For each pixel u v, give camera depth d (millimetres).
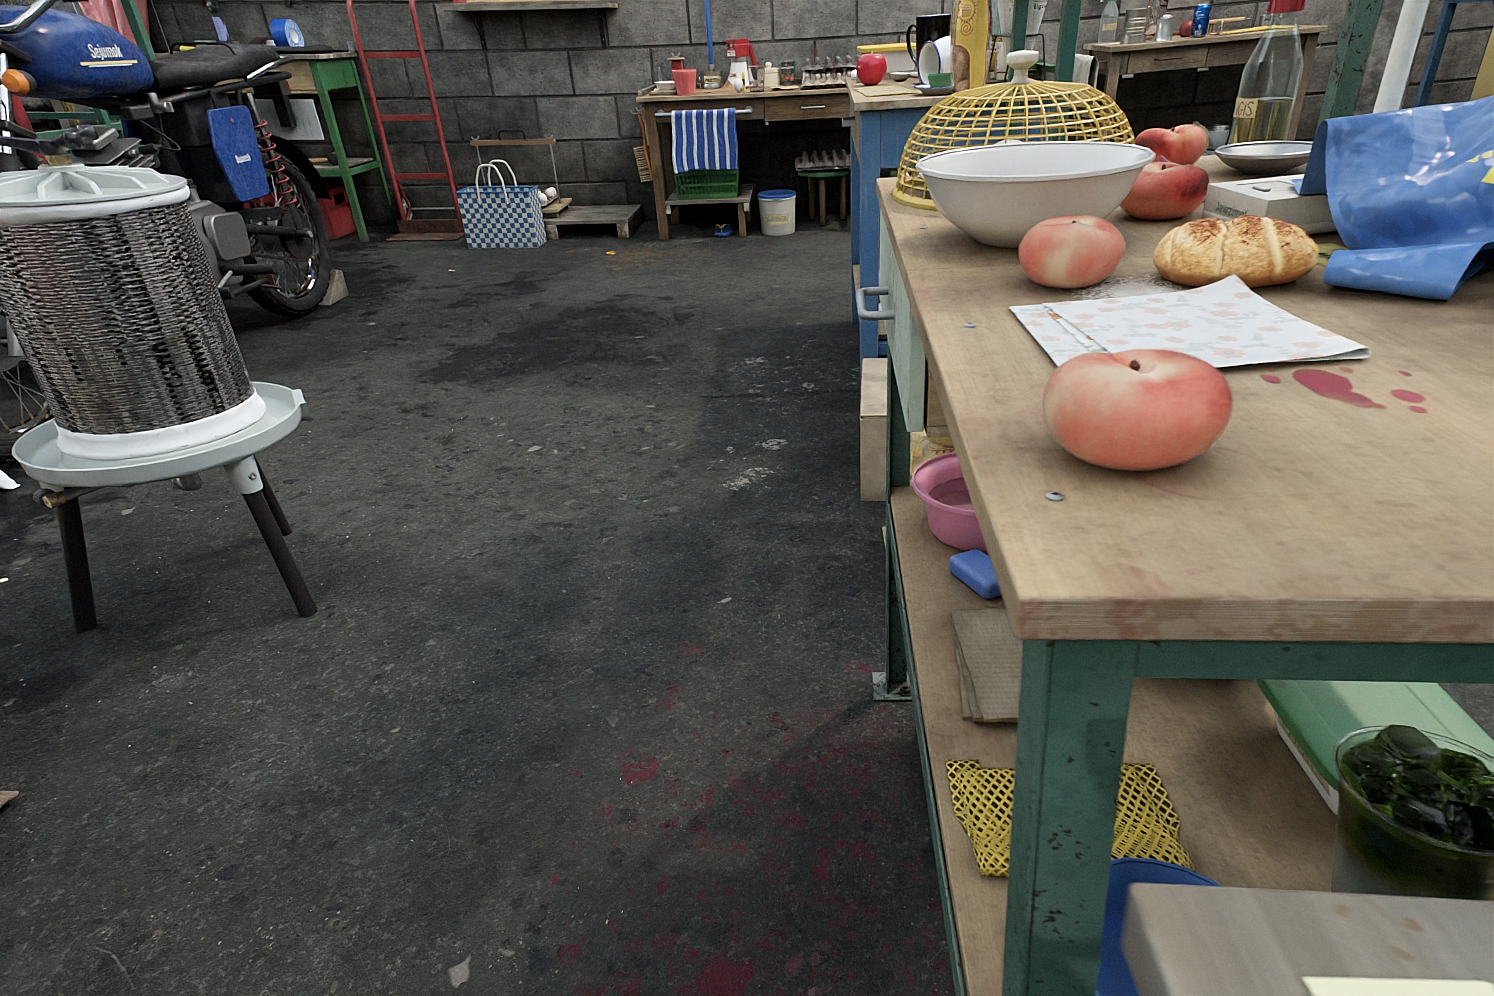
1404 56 697
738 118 4236
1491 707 1339
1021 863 397
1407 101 4578
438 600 1690
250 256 3149
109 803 1297
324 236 3591
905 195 949
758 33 4526
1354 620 301
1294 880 686
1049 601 304
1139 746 804
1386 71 706
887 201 967
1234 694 860
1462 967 189
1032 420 434
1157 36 4089
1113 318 550
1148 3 4175
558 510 1985
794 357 2832
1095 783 363
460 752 1332
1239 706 846
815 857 1134
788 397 2528
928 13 4464
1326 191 690
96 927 1125
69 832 1257
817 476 2075
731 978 1004
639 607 1634
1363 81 4360
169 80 2770
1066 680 342
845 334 3016
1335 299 573
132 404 1479
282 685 1497
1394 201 607
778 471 2108
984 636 929
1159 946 193
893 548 1144
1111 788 363
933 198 756
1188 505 354
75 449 1509
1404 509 345
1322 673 335
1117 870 637
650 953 1035
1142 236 754
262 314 3492
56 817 1283
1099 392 364
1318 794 755
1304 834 721
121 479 1464
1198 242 596
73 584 1634
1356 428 408
